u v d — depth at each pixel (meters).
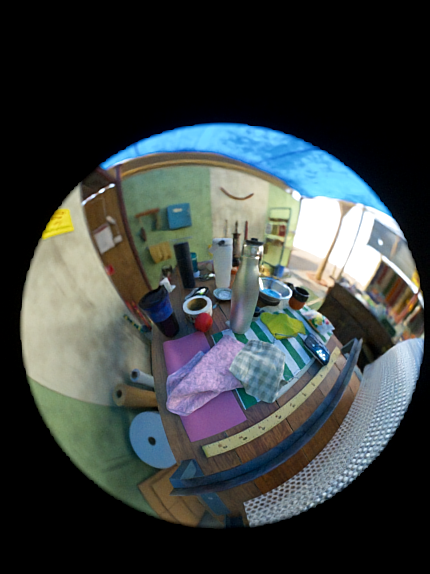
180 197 0.754
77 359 0.194
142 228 0.851
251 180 0.694
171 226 1.011
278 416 0.175
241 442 0.144
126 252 1.003
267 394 0.210
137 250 1.087
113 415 0.266
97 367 0.317
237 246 0.692
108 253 0.820
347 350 0.239
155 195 0.578
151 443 0.260
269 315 0.390
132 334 0.836
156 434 0.296
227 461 0.114
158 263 1.431
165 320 0.262
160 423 0.340
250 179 0.677
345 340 0.747
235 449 0.135
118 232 0.706
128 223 0.704
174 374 0.242
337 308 0.789
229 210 1.145
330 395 0.125
